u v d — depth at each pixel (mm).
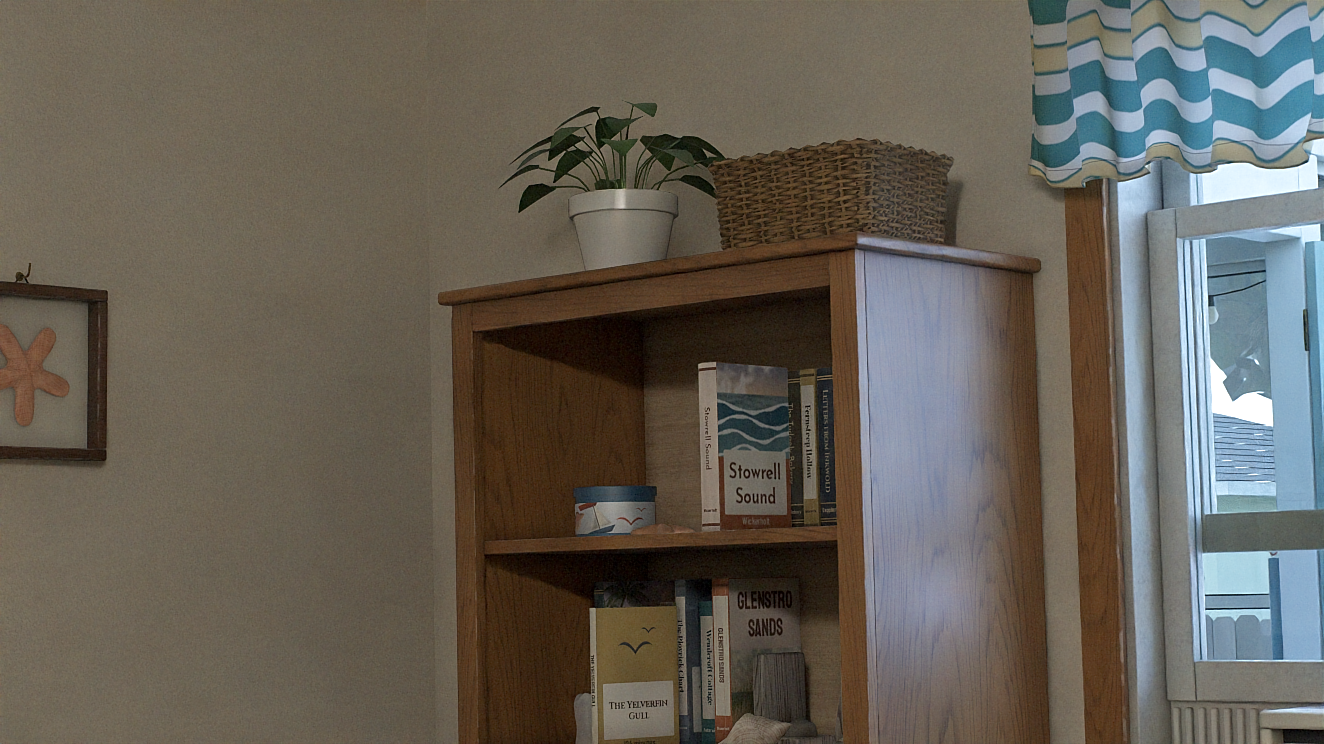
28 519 3372
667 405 3560
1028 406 3119
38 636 3369
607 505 3299
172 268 3584
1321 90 2799
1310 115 2860
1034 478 3116
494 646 3333
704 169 3565
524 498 3397
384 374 3870
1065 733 3098
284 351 3726
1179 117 2946
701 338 3522
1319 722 2772
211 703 3574
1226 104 2887
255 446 3671
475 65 3910
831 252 2903
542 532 3417
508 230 3838
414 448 3904
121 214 3526
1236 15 2882
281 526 3695
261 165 3722
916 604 2913
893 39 3343
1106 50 3026
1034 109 3086
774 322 3431
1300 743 2795
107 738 3438
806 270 2928
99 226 3496
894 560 2888
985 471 3038
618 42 3697
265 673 3651
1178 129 2939
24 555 3363
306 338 3759
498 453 3367
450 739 3866
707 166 3440
